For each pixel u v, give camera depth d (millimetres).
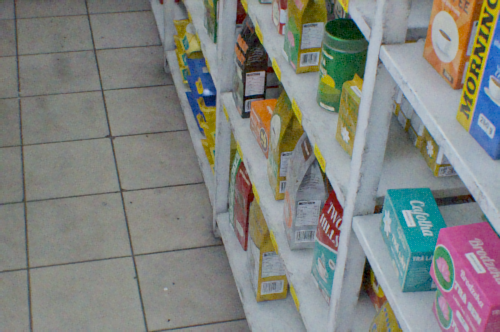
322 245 1668
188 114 2947
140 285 2442
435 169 1411
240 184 2334
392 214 1242
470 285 1024
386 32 1144
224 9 2148
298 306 1708
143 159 2902
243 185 2318
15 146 2927
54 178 2800
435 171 1413
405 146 1487
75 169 2841
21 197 2717
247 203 2315
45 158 2880
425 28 1200
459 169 962
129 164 2877
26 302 2370
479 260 1042
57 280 2441
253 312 2246
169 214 2688
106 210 2688
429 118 1025
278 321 2226
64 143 2951
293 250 1824
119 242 2577
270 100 2131
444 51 1077
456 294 1061
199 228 2643
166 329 2320
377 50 1164
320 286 1719
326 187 1935
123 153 2923
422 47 1152
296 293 1727
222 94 2285
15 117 3058
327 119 1541
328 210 1641
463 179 955
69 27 3583
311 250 1827
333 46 1478
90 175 2820
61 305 2368
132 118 3087
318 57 1647
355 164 1298
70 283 2435
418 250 1166
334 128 1520
